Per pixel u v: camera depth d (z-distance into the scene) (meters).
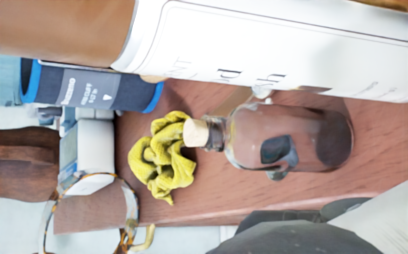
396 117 0.303
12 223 1.705
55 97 0.587
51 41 0.203
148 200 0.633
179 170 0.523
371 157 0.318
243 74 0.242
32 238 1.721
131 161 0.569
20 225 1.714
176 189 0.564
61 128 0.836
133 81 0.602
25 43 0.202
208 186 0.500
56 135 0.926
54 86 0.574
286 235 0.057
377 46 0.252
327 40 0.240
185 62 0.226
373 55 0.253
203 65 0.230
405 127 0.297
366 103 0.325
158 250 1.891
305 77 0.252
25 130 0.916
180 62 0.226
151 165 0.566
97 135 0.742
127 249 0.653
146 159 0.571
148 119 0.651
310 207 0.623
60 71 0.567
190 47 0.220
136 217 0.656
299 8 0.230
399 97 0.287
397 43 0.256
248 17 0.221
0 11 0.188
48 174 0.893
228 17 0.218
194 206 0.524
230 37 0.222
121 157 0.733
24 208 1.729
